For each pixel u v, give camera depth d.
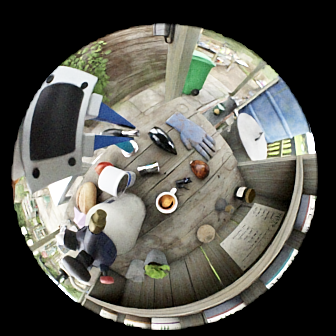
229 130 0.480
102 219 0.063
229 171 0.334
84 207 0.232
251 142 0.357
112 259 0.090
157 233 0.324
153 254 0.284
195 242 0.333
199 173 0.290
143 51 0.367
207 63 0.430
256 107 0.374
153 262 0.249
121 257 0.319
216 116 1.168
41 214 0.978
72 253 0.145
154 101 1.150
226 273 0.133
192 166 0.304
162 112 0.315
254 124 0.358
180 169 0.323
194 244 0.333
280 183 0.135
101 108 0.055
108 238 0.109
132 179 0.277
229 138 0.493
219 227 0.338
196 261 0.267
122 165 0.313
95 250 0.076
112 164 0.286
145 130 0.314
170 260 0.330
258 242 0.136
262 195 0.251
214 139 0.328
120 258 0.318
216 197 0.333
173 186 0.323
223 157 0.331
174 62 0.164
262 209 0.214
